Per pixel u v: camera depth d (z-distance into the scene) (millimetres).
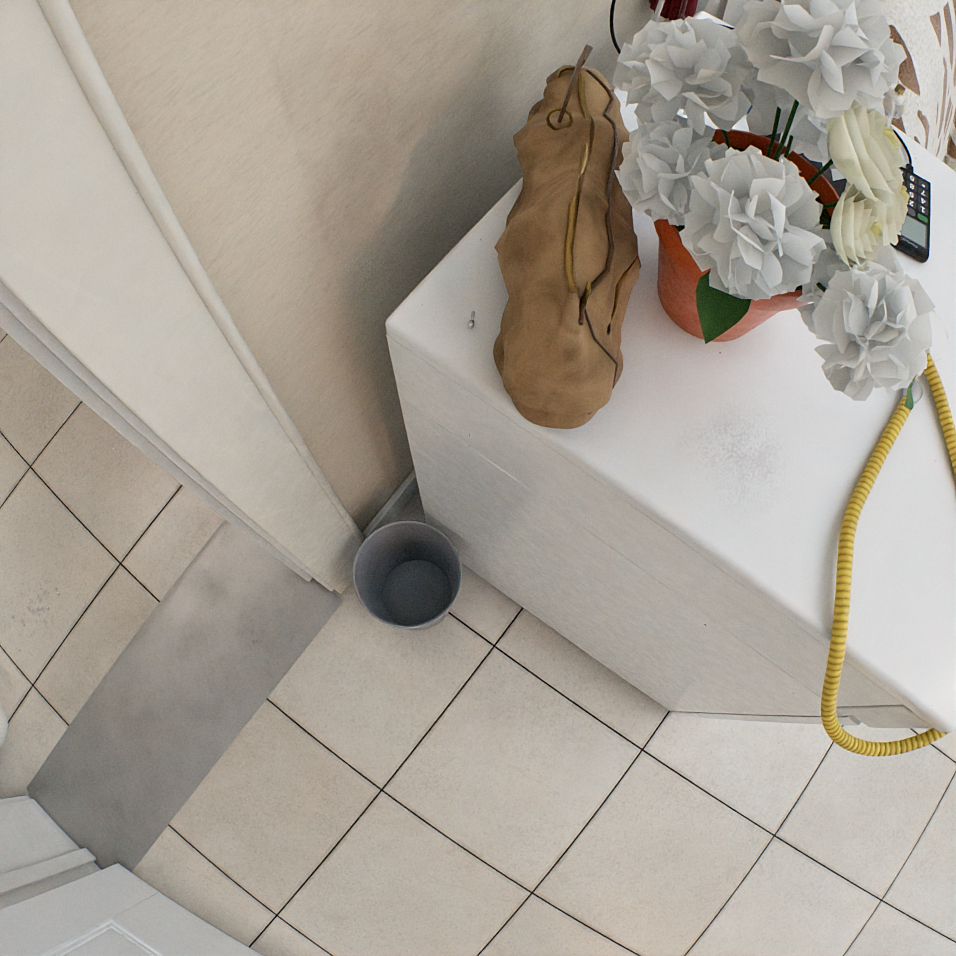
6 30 212
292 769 1278
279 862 1219
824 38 284
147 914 1053
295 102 446
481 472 774
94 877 1065
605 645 1151
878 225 363
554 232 467
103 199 336
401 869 1223
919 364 331
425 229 761
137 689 1308
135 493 1437
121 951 889
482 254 610
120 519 1419
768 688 744
